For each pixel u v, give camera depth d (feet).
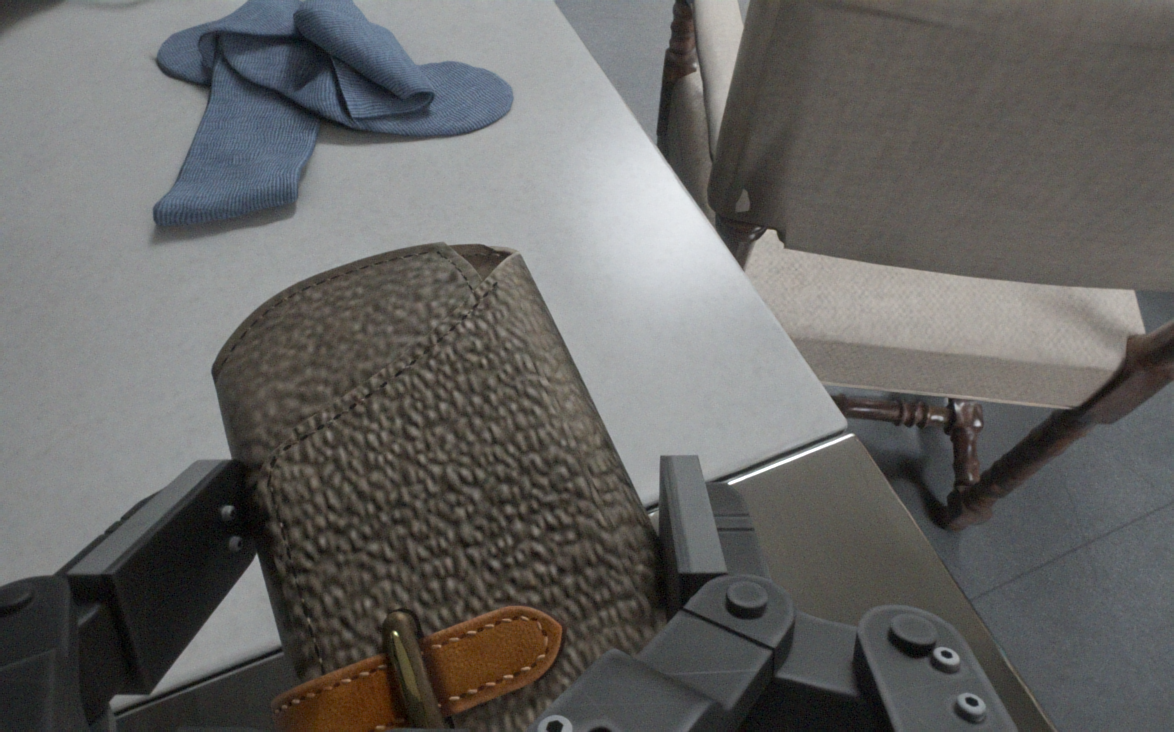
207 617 0.394
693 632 0.270
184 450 0.986
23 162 1.313
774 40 1.473
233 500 0.424
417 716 0.348
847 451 1.000
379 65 1.353
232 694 0.813
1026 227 1.837
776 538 0.927
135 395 1.034
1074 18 1.316
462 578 0.394
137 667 0.338
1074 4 1.306
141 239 1.208
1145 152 1.555
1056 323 2.659
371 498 0.410
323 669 0.374
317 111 1.343
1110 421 2.866
